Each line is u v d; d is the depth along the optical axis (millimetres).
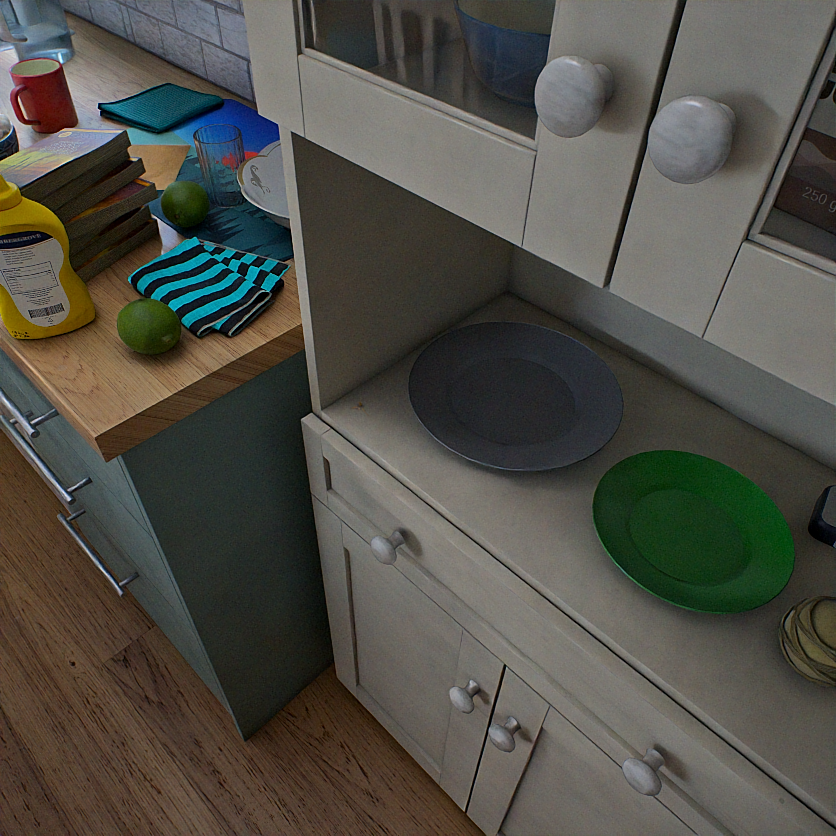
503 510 735
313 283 706
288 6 482
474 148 428
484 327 919
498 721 881
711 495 746
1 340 813
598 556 698
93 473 954
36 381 781
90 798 1284
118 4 1446
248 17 519
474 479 763
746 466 787
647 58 325
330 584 1089
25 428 876
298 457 982
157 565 968
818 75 283
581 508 739
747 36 291
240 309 824
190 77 1367
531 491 754
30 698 1409
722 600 648
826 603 600
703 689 605
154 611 1317
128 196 875
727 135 290
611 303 891
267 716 1372
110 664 1463
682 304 379
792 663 604
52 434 1054
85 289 804
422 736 1184
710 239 348
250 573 1050
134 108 1233
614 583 677
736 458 795
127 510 907
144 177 1071
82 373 763
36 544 1665
